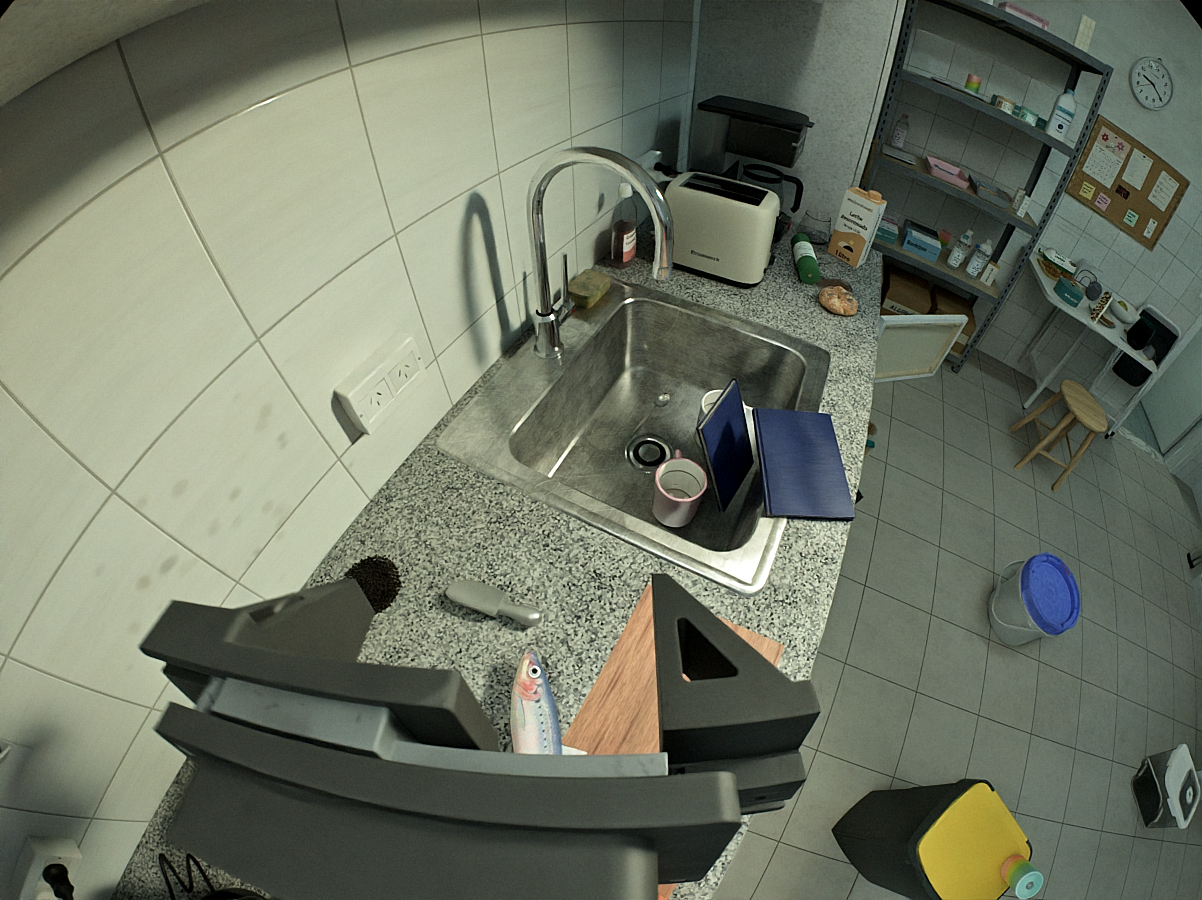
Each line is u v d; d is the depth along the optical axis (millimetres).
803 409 689
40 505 192
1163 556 1313
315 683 65
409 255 493
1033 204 1435
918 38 1205
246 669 66
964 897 499
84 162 143
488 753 62
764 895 880
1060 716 1026
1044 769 930
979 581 1388
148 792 313
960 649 1249
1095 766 867
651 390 949
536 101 541
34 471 183
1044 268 1491
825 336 802
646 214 1072
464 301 625
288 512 472
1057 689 1089
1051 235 1471
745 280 866
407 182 435
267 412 401
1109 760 858
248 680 66
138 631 304
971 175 1506
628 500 798
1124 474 1643
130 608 293
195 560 362
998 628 1244
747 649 93
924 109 1457
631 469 835
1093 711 996
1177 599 1157
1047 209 1198
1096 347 1650
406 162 418
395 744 63
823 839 960
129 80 139
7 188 98
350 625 119
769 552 550
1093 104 751
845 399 706
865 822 856
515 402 701
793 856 941
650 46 706
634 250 910
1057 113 926
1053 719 1027
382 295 484
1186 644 1008
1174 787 547
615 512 589
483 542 568
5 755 133
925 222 1889
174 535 332
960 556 1456
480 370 736
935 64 1256
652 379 968
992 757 1007
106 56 112
